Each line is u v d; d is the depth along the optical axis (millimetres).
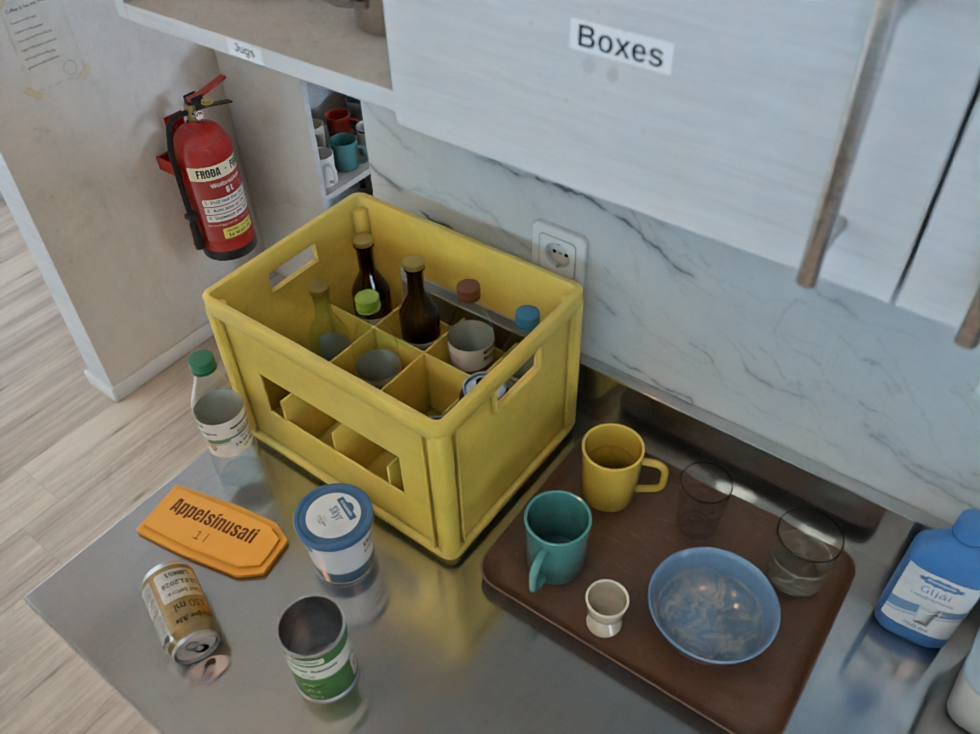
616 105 520
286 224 2564
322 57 715
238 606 1033
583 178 571
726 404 1093
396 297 1309
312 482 1172
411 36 591
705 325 1036
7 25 1818
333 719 927
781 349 986
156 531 1101
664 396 1140
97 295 2298
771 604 949
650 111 508
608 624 958
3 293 2896
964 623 991
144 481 2273
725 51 456
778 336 977
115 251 2288
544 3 508
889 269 472
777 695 929
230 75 2289
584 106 535
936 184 429
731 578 1000
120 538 1110
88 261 2231
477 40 557
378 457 1187
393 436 964
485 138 605
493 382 937
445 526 1006
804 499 1074
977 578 861
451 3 552
